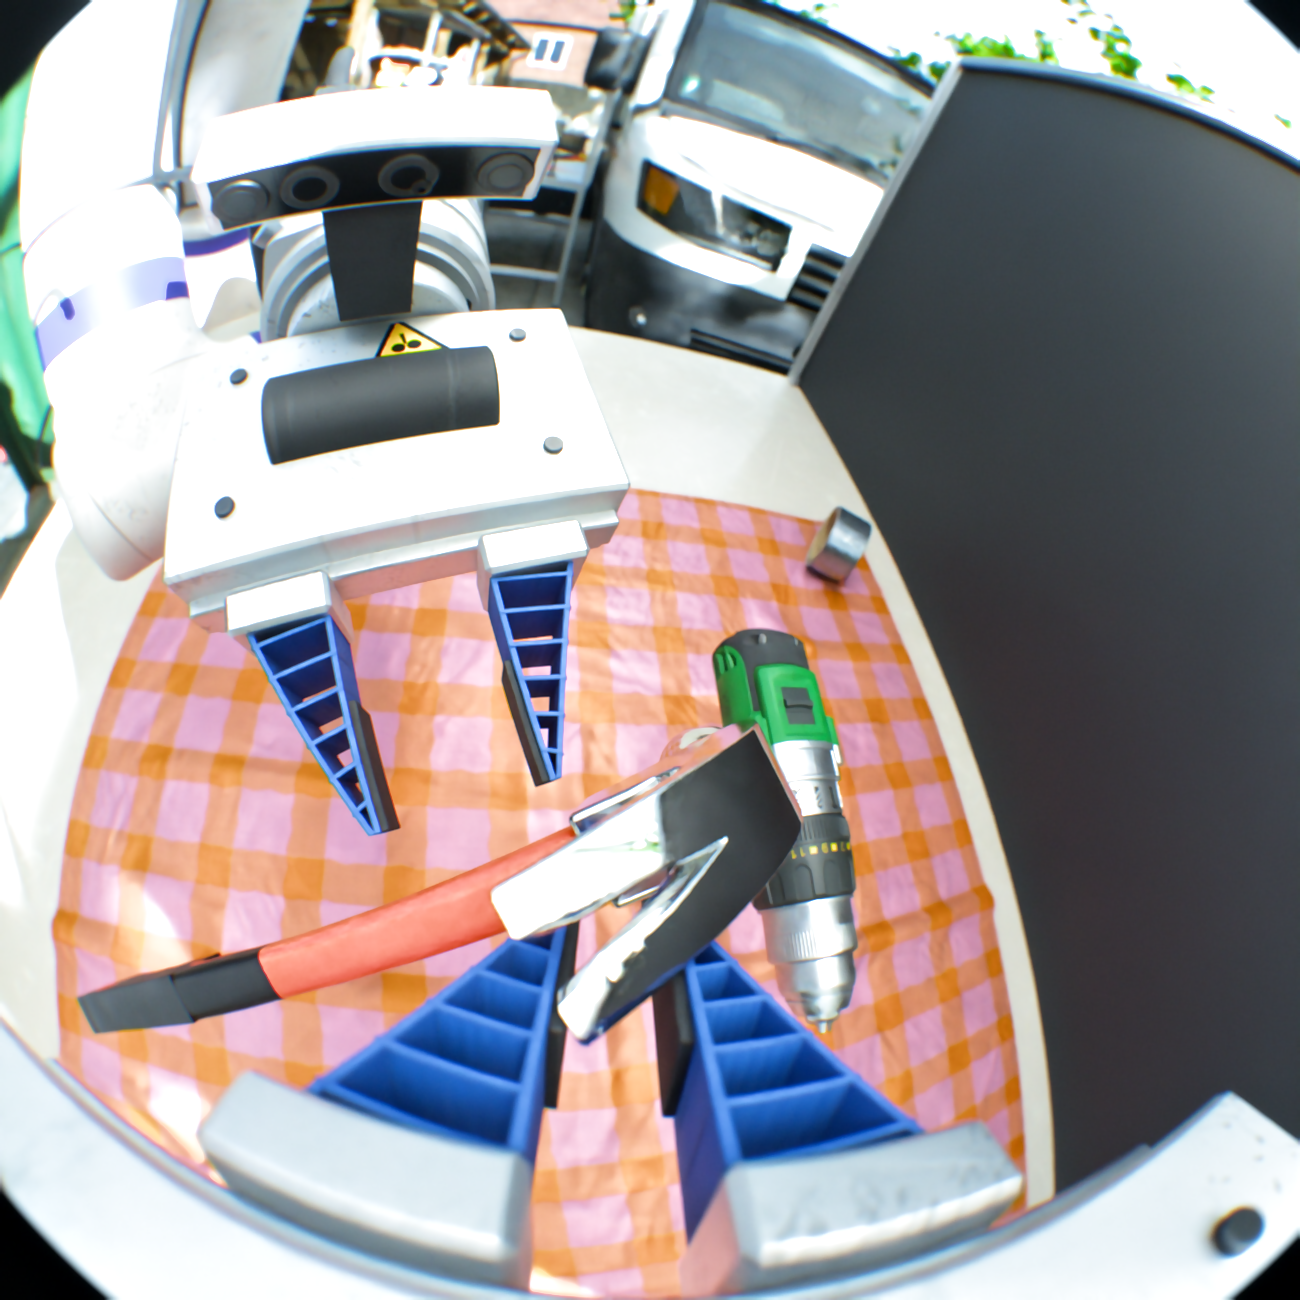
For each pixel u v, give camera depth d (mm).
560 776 118
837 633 629
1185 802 309
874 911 434
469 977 56
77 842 222
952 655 639
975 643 601
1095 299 377
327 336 121
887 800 509
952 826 516
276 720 363
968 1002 396
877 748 546
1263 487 235
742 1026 60
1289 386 183
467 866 359
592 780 431
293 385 99
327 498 108
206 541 92
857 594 686
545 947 75
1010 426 536
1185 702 324
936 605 673
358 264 98
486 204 2984
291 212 73
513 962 66
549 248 3289
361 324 127
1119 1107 247
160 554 188
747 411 900
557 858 62
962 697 616
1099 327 383
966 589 619
